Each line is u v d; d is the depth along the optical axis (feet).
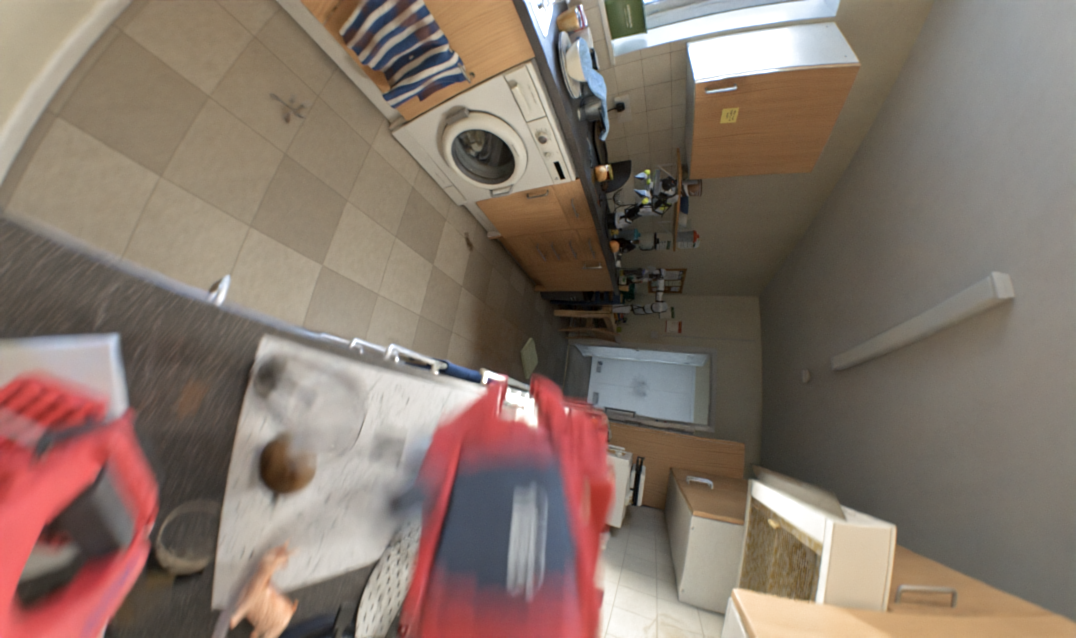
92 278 0.369
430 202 5.127
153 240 1.794
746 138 3.574
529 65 2.834
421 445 0.317
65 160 1.087
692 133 3.913
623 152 5.730
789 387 6.671
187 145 1.941
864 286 3.698
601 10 3.317
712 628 2.067
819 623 0.832
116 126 1.381
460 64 2.848
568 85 3.106
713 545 2.577
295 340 0.841
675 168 5.703
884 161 2.919
